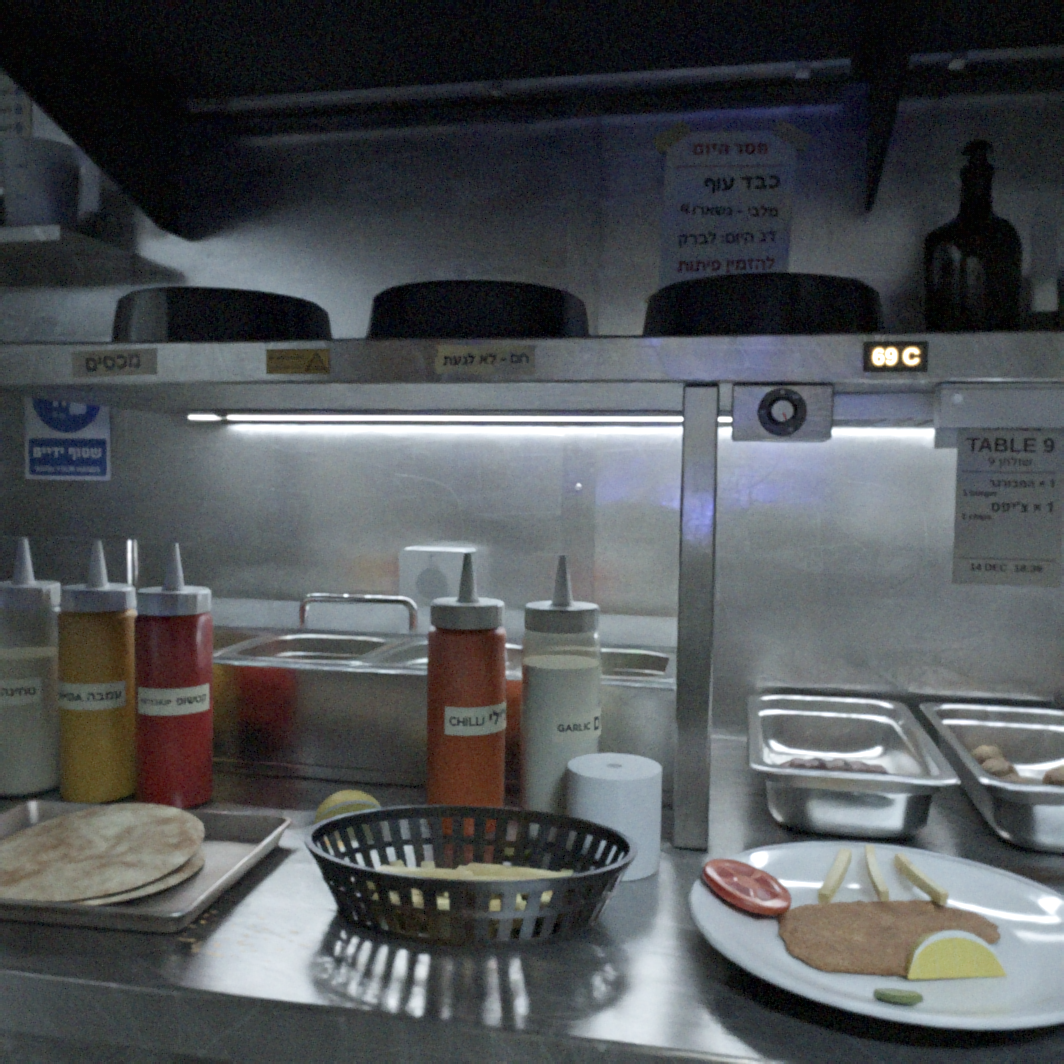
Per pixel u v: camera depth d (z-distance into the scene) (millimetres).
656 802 806
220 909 730
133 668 978
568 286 1247
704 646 851
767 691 1226
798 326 904
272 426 1334
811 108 1183
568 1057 569
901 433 1181
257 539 1346
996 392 789
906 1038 574
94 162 1173
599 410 1178
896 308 1175
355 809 908
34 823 895
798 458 1205
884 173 1170
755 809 971
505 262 1262
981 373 788
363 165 1292
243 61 1141
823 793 884
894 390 869
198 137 1334
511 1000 609
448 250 1276
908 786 867
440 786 884
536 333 977
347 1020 594
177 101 1266
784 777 888
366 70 1160
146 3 1003
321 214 1306
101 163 1179
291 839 872
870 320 938
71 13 1028
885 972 624
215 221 1335
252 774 1059
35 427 1401
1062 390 779
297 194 1311
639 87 1198
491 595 1287
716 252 1206
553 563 1270
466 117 1263
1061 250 1138
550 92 1218
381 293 1018
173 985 620
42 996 634
